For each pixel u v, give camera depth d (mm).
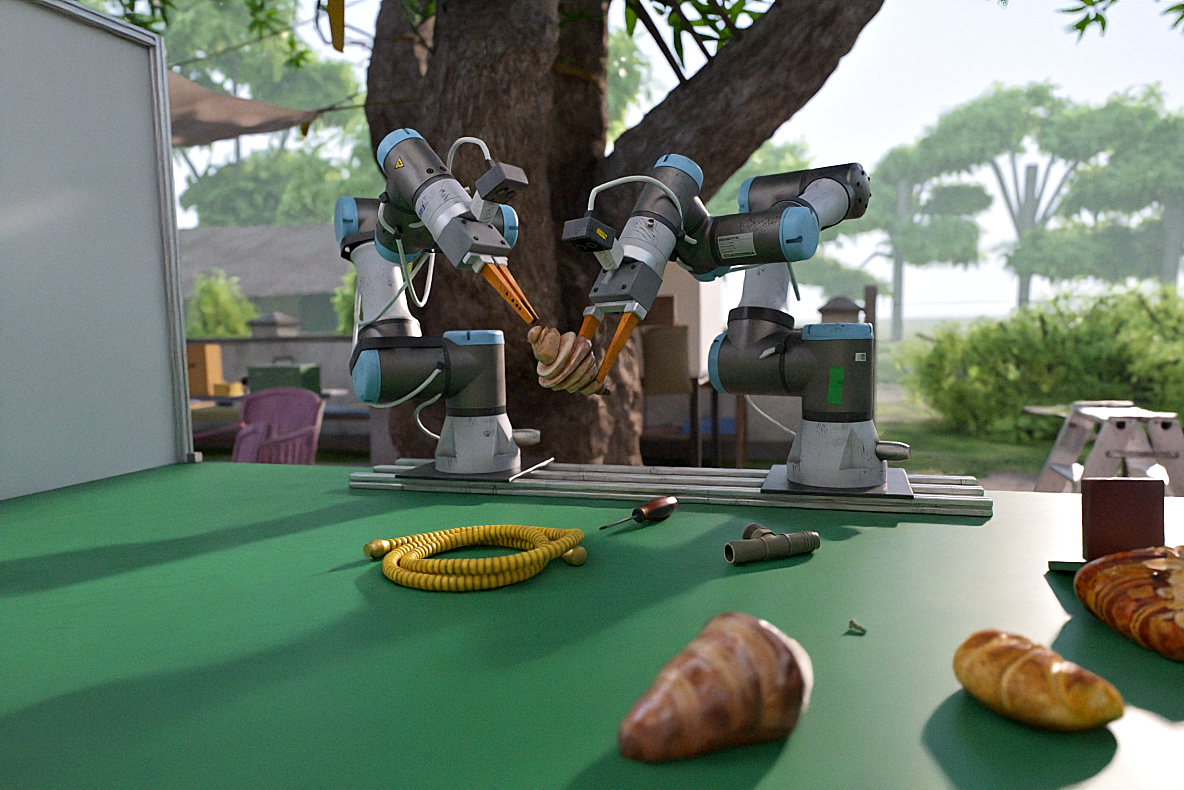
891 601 681
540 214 2340
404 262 1040
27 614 695
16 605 719
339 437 7562
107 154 1349
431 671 562
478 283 2327
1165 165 27886
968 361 7625
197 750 462
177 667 578
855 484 1017
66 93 1278
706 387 5967
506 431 1209
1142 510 674
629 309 890
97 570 821
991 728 468
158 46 1423
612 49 21264
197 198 24080
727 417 6355
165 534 962
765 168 25051
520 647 600
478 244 907
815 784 415
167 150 1449
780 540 806
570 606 686
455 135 2101
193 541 927
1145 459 3130
